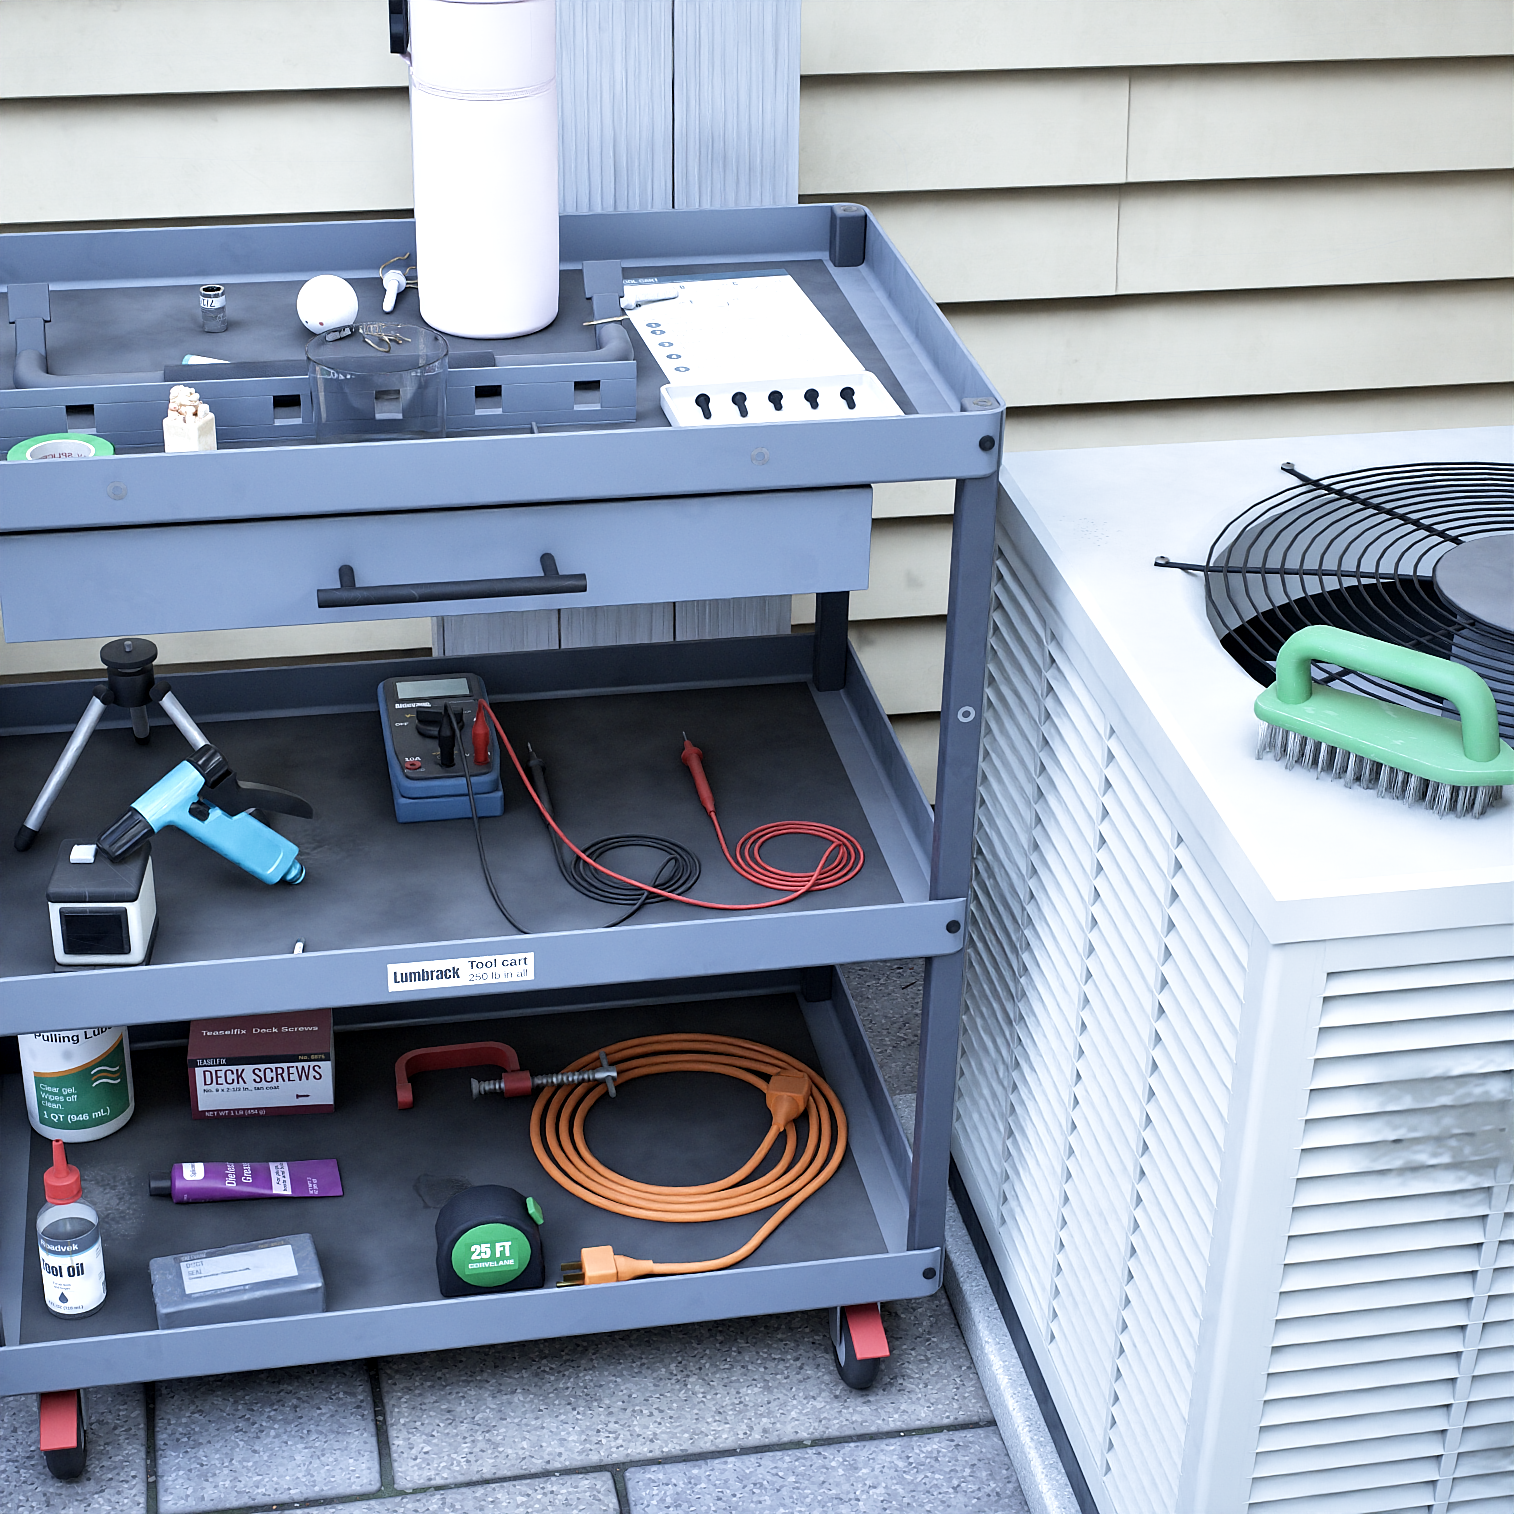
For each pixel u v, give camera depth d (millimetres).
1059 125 2394
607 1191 2245
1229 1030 1663
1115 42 2364
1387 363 2563
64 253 2068
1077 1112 1988
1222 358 2531
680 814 2161
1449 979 1607
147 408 1812
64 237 2062
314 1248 2137
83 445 1778
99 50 2210
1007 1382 2167
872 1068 2352
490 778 2132
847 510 1825
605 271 1999
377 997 1928
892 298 2088
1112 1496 1963
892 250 2077
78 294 2068
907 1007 2699
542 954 1937
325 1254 2178
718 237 2159
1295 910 1556
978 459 1816
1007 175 2400
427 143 1950
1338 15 2394
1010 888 2125
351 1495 2116
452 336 2012
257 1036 2325
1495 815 1627
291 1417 2184
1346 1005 1607
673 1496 2120
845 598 2306
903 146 2374
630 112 2213
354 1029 2443
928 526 2566
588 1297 2093
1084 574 1898
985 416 1802
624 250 2150
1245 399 2566
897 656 2621
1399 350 2561
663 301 2086
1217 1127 1692
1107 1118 1914
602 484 1774
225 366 1874
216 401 1818
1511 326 2574
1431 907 1573
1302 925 1562
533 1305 2086
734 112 2227
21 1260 2164
